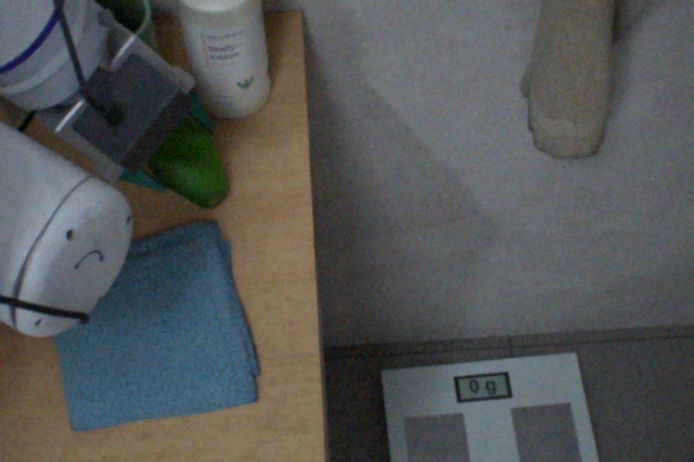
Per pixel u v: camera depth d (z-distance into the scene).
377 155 1.302
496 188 1.382
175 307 0.906
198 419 0.873
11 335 0.912
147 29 0.943
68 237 0.623
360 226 1.444
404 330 1.732
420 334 1.749
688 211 1.459
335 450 1.685
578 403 1.686
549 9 0.997
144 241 0.940
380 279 1.577
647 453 1.672
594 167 1.352
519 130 1.275
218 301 0.907
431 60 1.154
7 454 0.862
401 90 1.196
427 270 1.562
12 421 0.875
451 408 1.687
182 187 0.938
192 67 0.968
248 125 1.008
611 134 1.292
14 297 0.616
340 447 1.688
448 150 1.302
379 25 1.102
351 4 1.073
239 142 0.999
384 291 1.611
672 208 1.450
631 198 1.422
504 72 1.179
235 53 0.931
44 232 0.612
